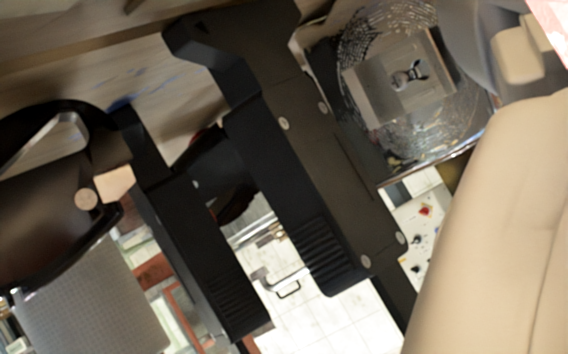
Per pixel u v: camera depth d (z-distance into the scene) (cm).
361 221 31.0
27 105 29.3
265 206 491.4
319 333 570.2
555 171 12.3
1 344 606.5
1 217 28.6
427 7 35.7
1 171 29.4
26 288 28.5
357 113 38.8
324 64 39.0
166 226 37.0
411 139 37.7
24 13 21.5
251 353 512.7
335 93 39.1
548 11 6.5
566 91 15.3
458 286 11.5
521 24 18.3
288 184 30.5
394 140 38.2
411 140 37.8
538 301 10.8
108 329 40.0
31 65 26.2
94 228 29.1
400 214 424.8
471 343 10.8
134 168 37.3
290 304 575.7
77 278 40.2
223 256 37.2
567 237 11.3
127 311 40.6
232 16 31.1
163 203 37.1
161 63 33.4
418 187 512.2
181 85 38.4
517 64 16.8
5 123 29.1
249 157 31.0
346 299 554.2
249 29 31.4
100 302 40.2
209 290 36.8
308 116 31.5
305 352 579.2
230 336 36.8
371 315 548.2
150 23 29.3
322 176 30.7
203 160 49.5
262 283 529.2
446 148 37.0
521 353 10.5
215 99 45.2
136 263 631.6
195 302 38.9
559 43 6.6
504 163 12.8
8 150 29.0
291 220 30.8
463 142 36.5
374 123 38.2
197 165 49.6
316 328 570.4
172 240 36.9
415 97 36.7
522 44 17.5
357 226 30.7
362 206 31.4
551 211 11.7
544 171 12.4
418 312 11.7
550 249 11.2
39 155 36.3
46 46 25.2
